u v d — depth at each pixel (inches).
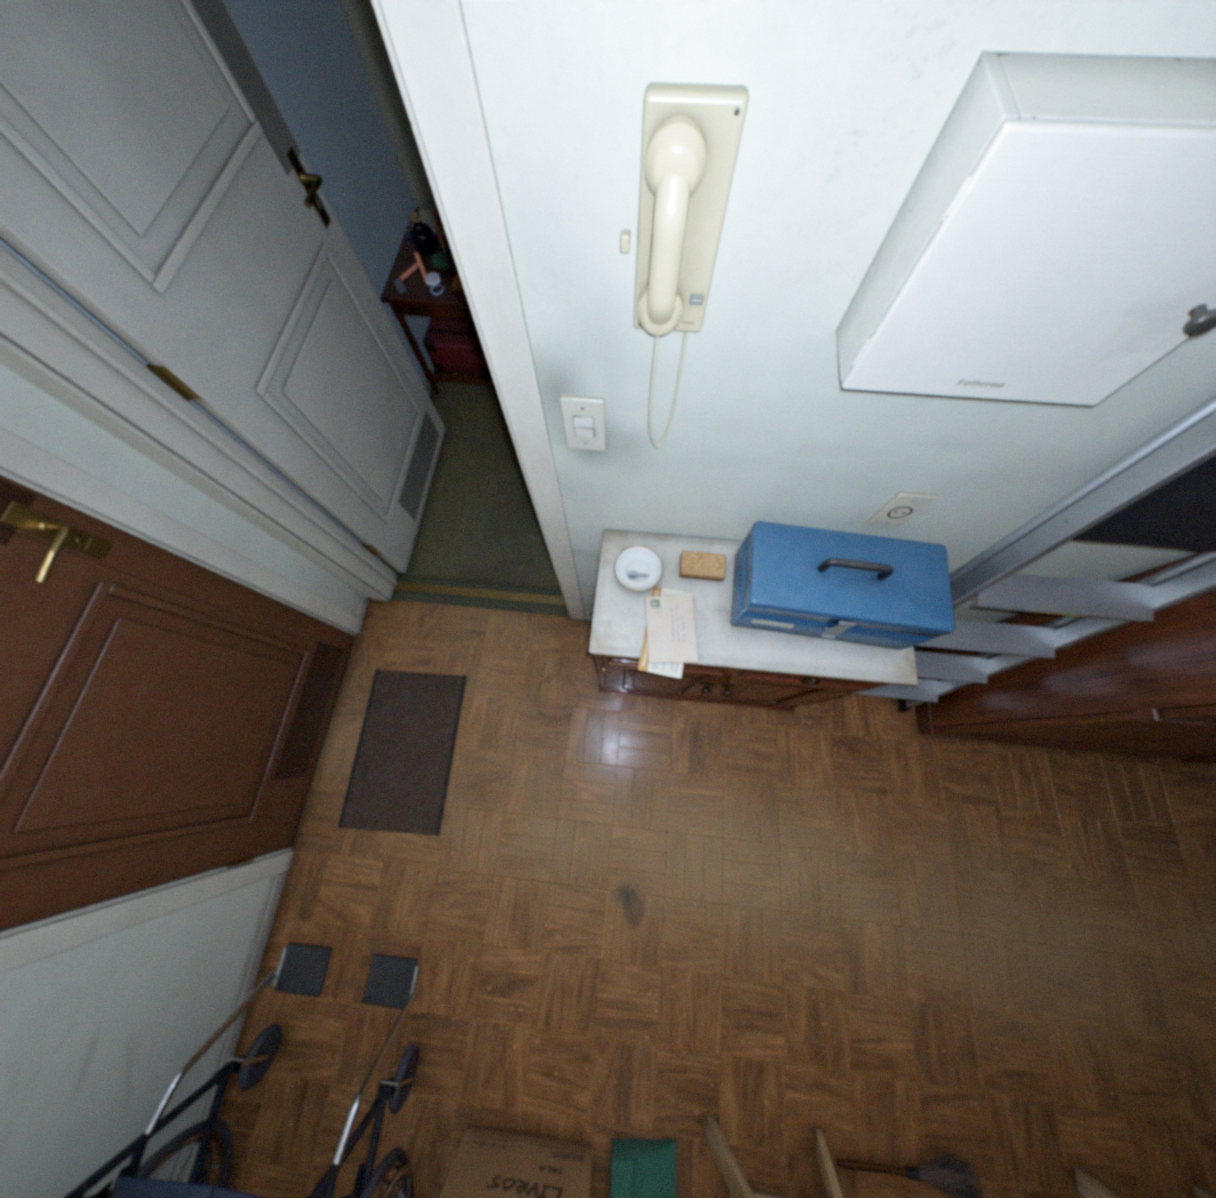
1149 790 62.92
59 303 29.60
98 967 39.18
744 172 16.17
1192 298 15.19
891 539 34.75
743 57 13.55
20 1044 34.27
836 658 38.18
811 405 26.04
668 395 26.44
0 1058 33.17
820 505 35.57
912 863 60.35
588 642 71.45
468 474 82.61
